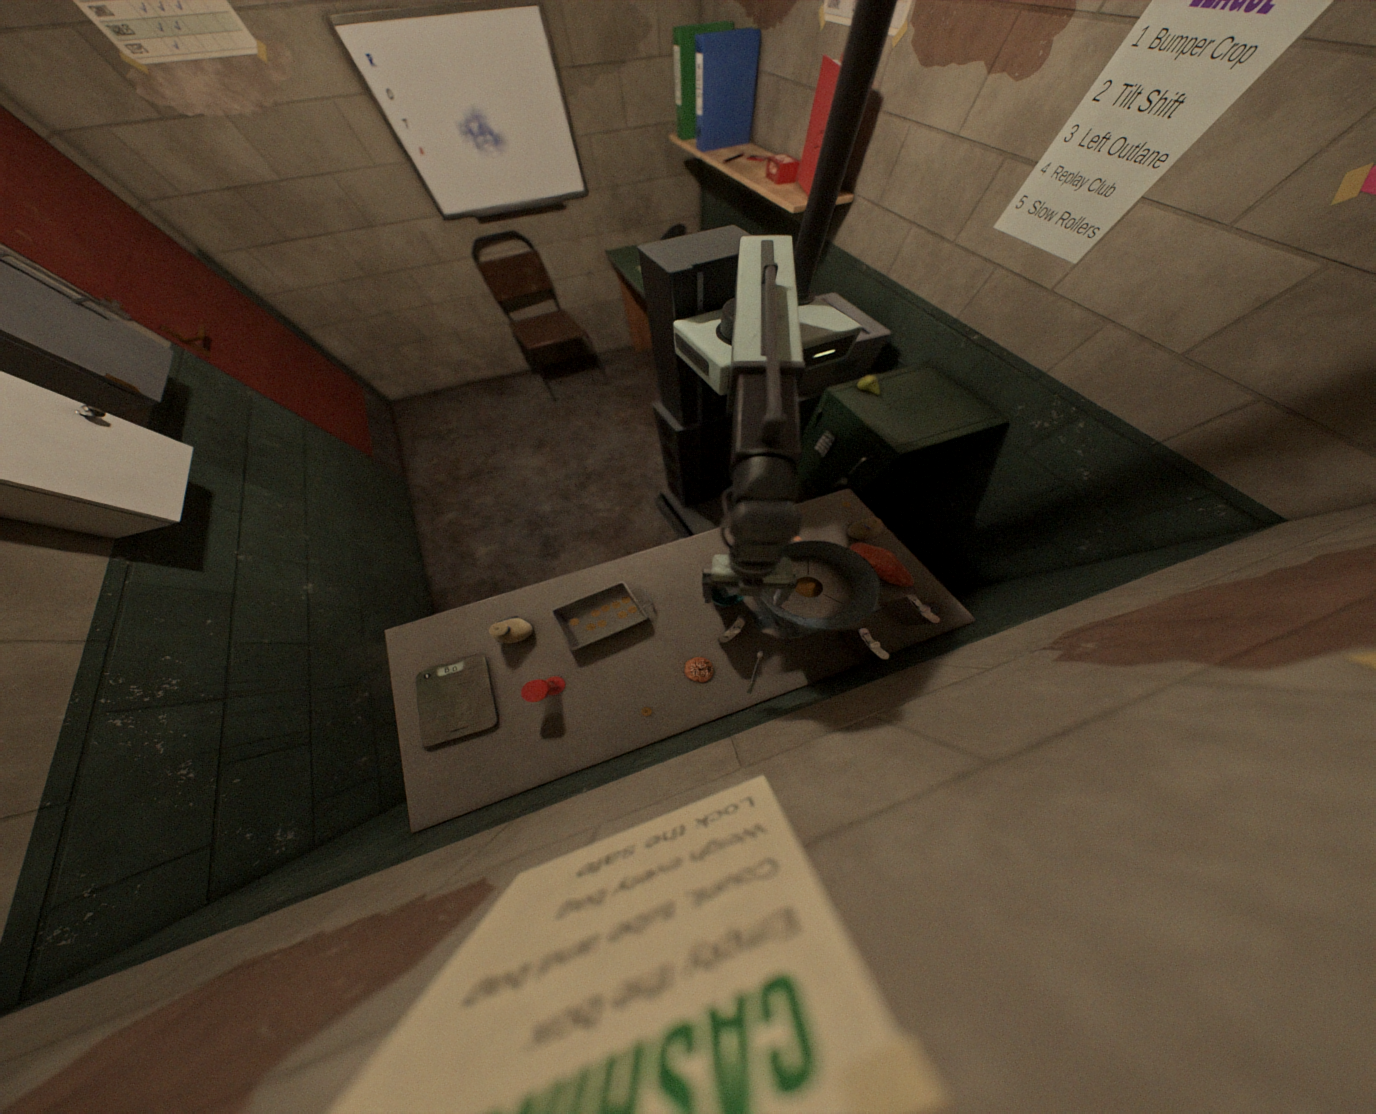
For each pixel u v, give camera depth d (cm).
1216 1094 9.6
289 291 180.6
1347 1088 9.0
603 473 217.2
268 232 159.4
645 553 95.6
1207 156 64.5
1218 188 65.1
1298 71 54.8
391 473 207.1
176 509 85.6
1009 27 77.0
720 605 82.6
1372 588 34.3
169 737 75.4
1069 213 82.4
